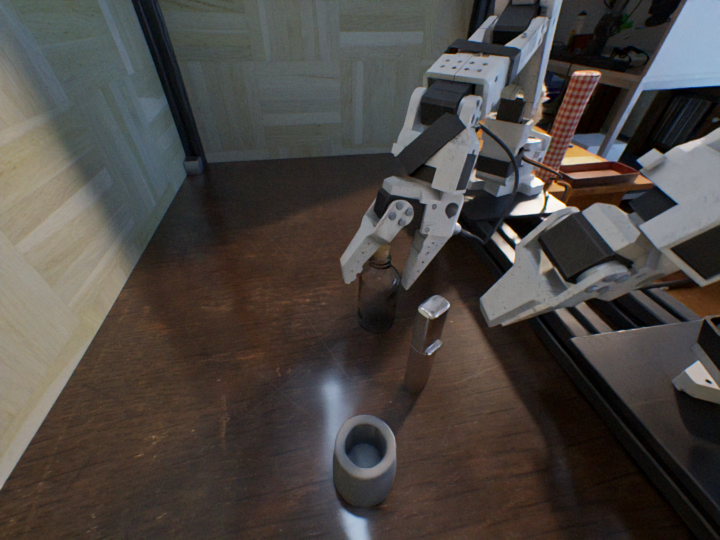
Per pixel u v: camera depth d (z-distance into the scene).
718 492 0.192
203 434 0.255
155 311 0.355
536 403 0.279
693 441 0.214
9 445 0.236
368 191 0.589
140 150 0.461
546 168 0.434
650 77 1.511
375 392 0.285
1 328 0.237
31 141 0.280
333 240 0.466
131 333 0.331
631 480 0.236
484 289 0.390
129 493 0.225
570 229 0.164
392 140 0.725
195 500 0.221
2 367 0.235
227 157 0.684
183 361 0.306
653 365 0.257
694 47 1.460
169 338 0.327
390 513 0.217
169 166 0.556
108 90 0.401
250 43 0.569
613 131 1.670
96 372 0.296
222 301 0.369
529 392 0.286
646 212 0.156
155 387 0.285
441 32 0.610
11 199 0.255
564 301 0.167
